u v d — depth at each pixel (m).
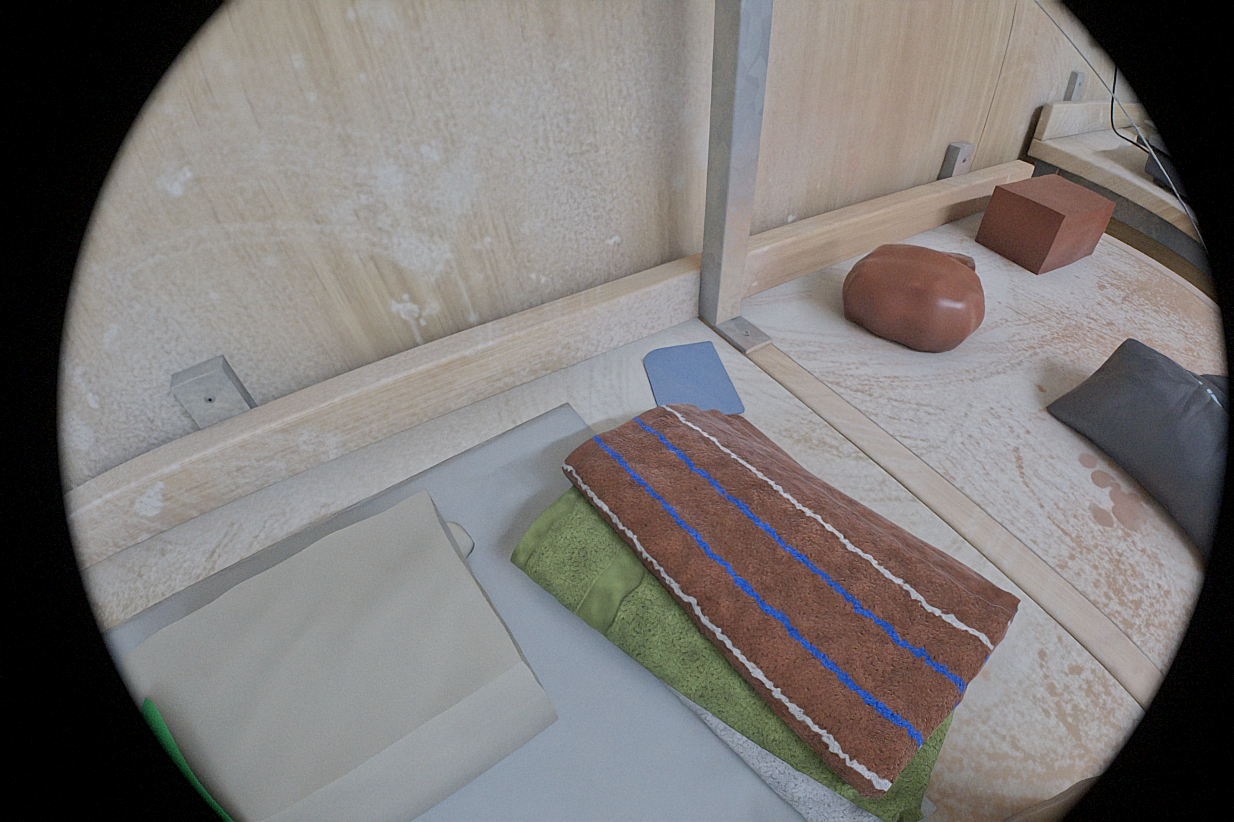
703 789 0.231
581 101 0.376
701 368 0.452
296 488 0.367
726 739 0.239
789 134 0.500
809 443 0.389
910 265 0.452
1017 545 0.316
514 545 0.331
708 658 0.247
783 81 0.456
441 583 0.210
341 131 0.304
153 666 0.181
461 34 0.306
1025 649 0.269
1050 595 0.290
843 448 0.384
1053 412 0.399
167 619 0.288
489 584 0.312
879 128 0.561
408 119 0.322
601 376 0.451
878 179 0.617
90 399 0.298
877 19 0.464
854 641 0.235
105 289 0.271
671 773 0.236
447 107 0.330
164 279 0.292
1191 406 0.319
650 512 0.287
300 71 0.271
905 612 0.244
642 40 0.369
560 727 0.253
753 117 0.370
